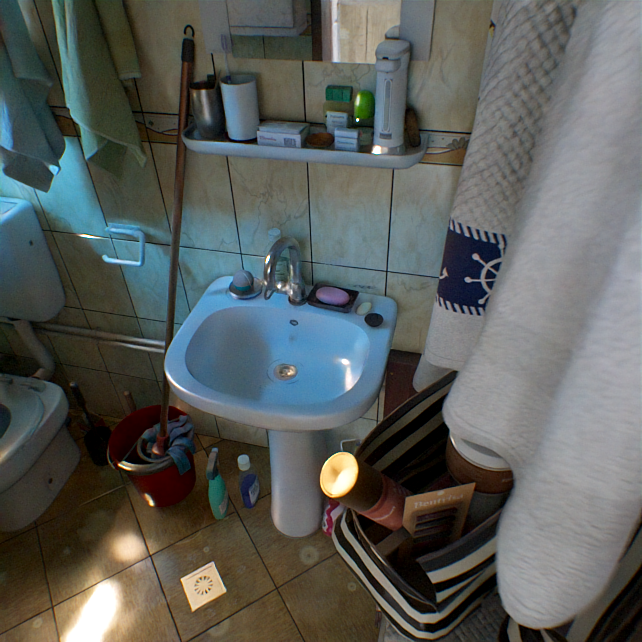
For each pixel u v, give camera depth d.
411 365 1.518
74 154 1.415
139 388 2.024
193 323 1.381
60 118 1.354
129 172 1.407
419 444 0.749
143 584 1.682
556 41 0.422
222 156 1.308
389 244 1.348
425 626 0.620
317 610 1.608
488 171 0.495
